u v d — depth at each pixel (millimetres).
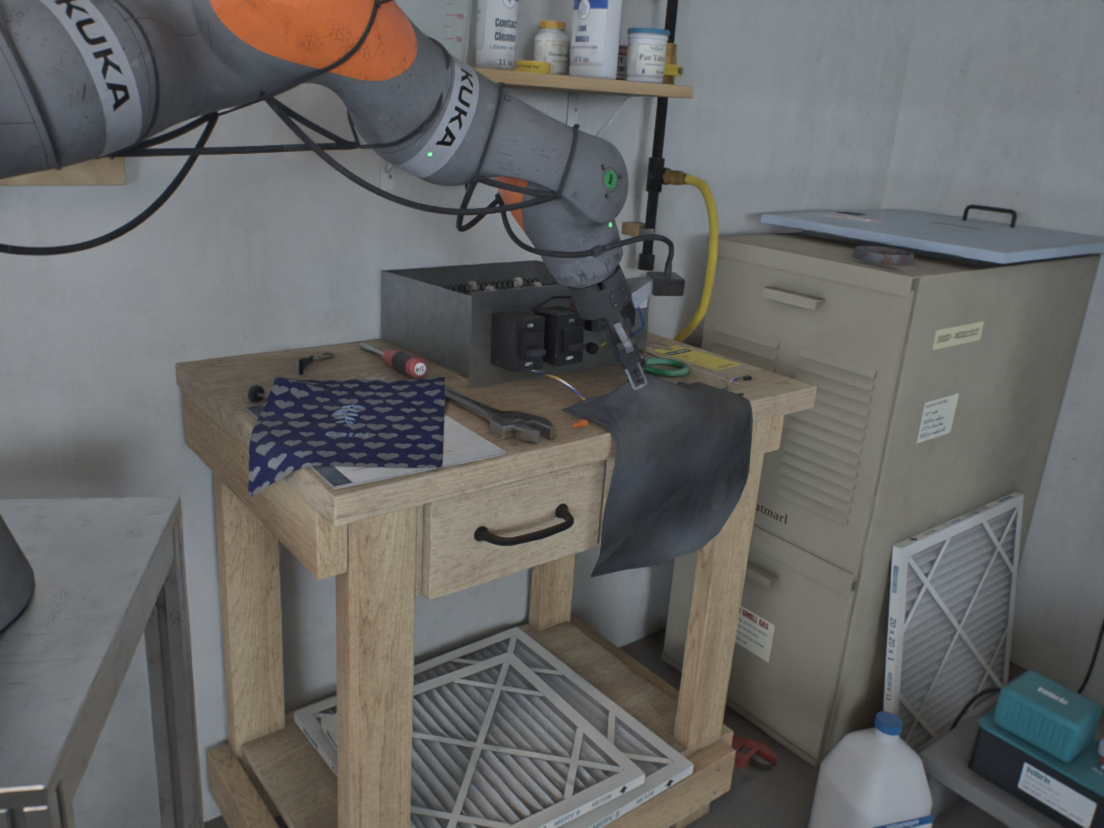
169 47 754
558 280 1147
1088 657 2068
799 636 1777
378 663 1079
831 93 2058
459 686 1662
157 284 1271
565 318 1280
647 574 2161
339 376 1299
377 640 1067
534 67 1320
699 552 1474
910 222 1943
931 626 1837
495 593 1863
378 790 1140
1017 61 2002
